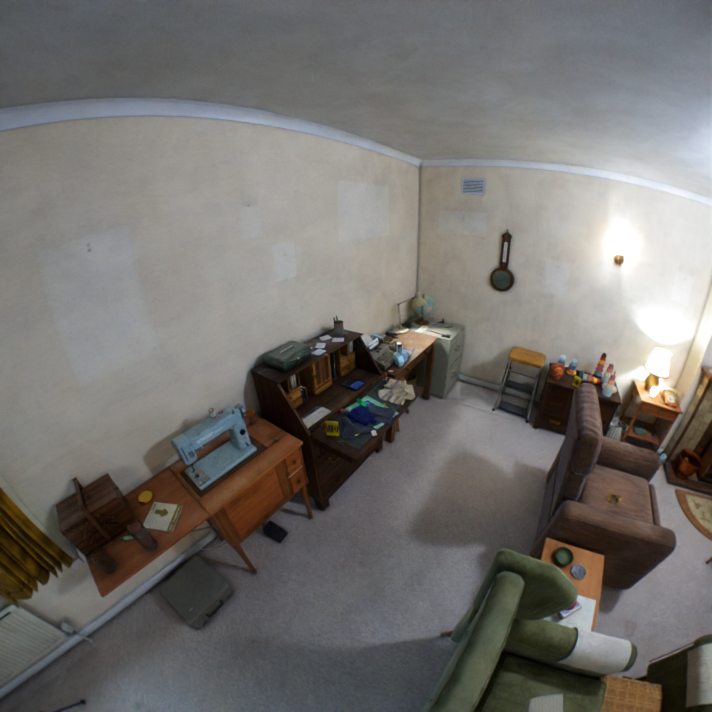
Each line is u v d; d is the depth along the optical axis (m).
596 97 0.695
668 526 1.377
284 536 1.731
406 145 2.063
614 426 2.241
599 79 0.562
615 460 1.531
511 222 2.476
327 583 1.459
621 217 1.847
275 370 1.666
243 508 1.282
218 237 1.292
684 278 1.660
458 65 0.738
